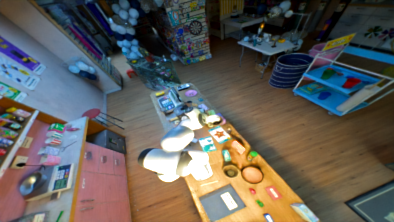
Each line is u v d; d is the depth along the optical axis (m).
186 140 0.543
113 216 1.381
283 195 0.869
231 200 0.887
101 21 7.567
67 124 1.726
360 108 1.985
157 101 1.777
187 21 3.183
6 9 2.053
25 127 1.330
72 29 2.591
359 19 2.971
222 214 0.845
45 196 1.147
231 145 1.168
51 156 1.347
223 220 0.836
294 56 2.545
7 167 1.166
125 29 3.037
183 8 2.988
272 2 4.934
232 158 1.089
